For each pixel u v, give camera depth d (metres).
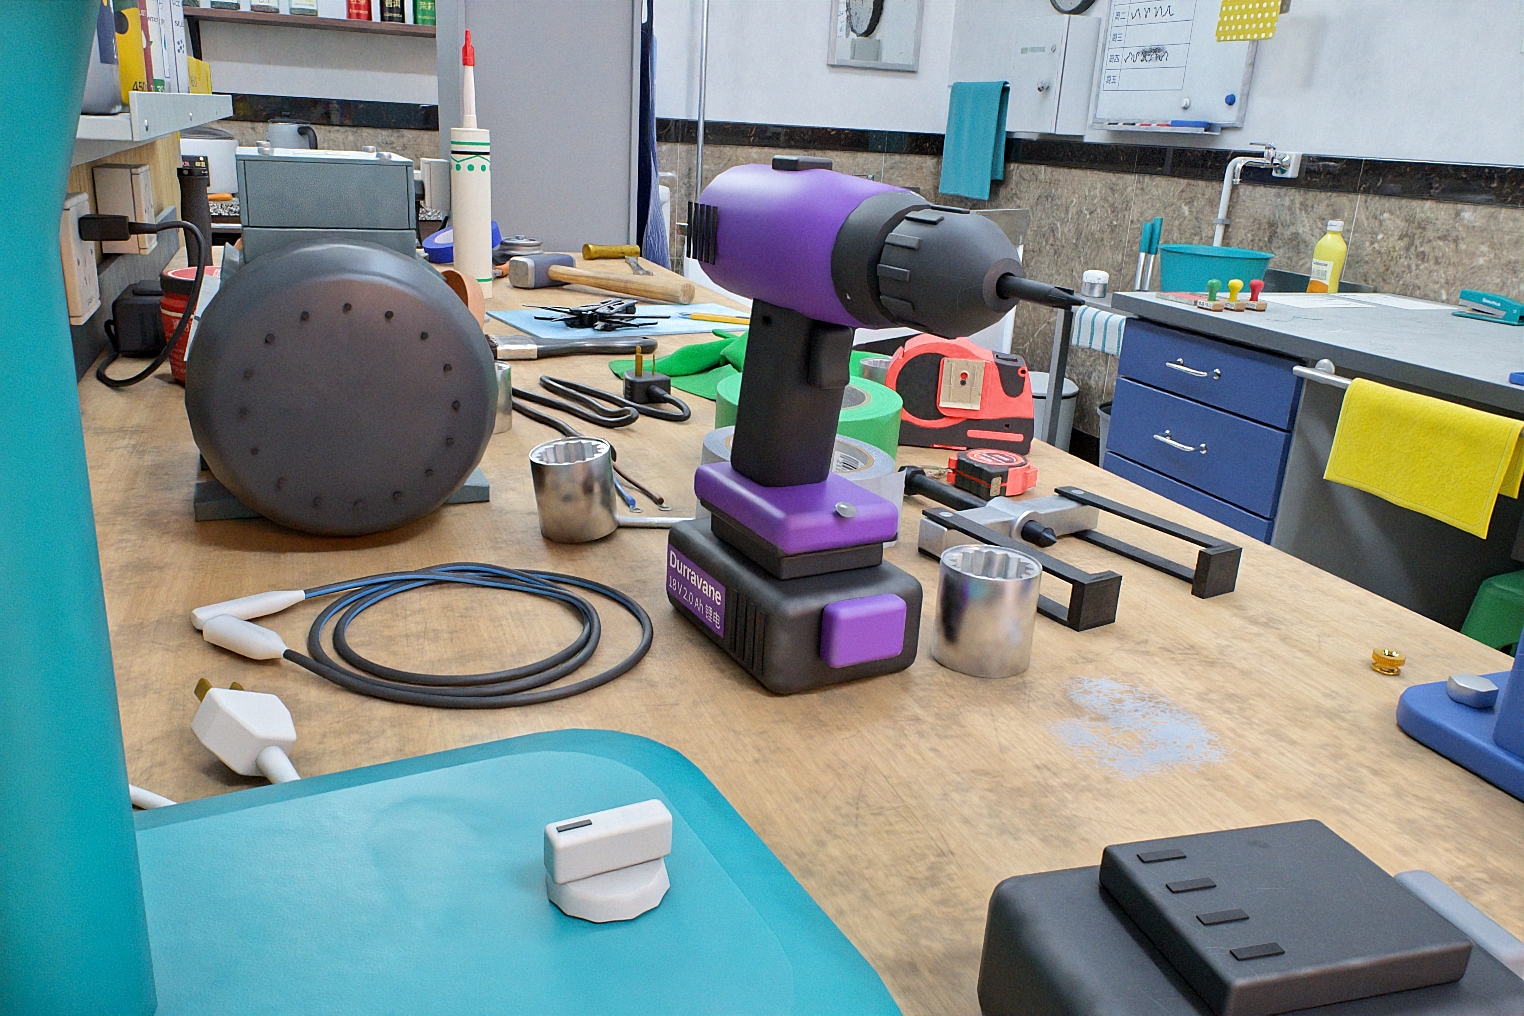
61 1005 0.223
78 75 0.190
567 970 0.267
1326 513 2.085
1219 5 3.049
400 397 0.579
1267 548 0.693
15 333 0.189
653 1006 0.258
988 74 4.109
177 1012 0.249
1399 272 2.592
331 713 0.447
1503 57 2.360
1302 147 2.845
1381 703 0.504
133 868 0.235
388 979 0.261
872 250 0.409
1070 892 0.293
